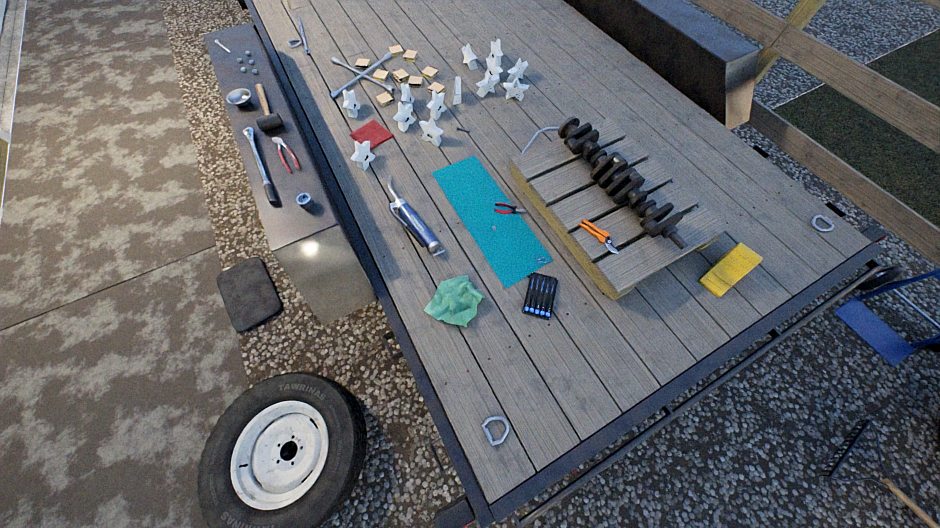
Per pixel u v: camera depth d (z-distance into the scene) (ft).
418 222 4.884
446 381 4.044
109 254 6.892
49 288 6.537
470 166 5.625
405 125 5.978
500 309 4.487
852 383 5.790
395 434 5.394
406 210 4.978
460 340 4.275
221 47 5.947
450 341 4.268
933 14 11.290
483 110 6.284
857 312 6.366
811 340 6.134
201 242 7.035
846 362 5.954
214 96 9.183
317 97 6.433
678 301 4.536
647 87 6.617
